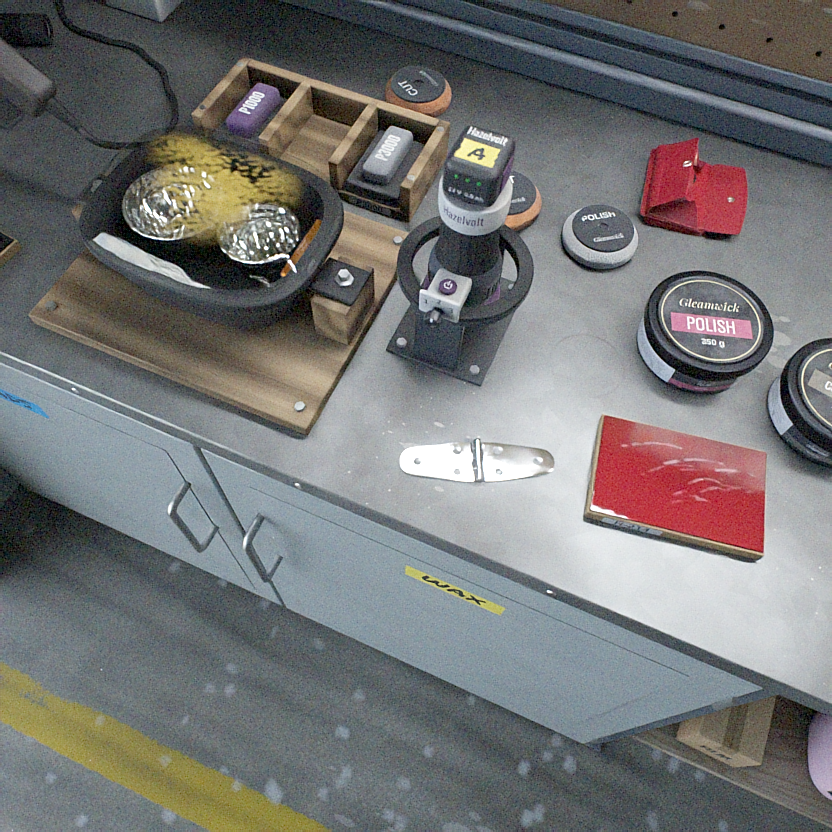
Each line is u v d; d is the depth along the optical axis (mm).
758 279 753
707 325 665
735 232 763
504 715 1382
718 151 844
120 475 996
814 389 636
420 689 1399
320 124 827
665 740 1185
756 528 606
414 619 989
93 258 720
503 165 527
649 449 639
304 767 1329
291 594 1223
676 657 675
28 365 681
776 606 590
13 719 1352
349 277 642
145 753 1332
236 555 1138
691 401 680
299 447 645
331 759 1336
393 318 715
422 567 766
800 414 624
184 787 1307
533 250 763
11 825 1271
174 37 913
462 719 1376
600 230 746
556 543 609
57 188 784
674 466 631
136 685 1387
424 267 747
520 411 669
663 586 595
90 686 1384
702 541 603
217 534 1057
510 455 645
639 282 747
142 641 1426
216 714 1367
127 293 701
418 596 875
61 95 855
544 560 602
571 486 635
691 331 661
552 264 754
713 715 1111
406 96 835
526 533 613
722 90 812
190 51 900
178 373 659
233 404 659
